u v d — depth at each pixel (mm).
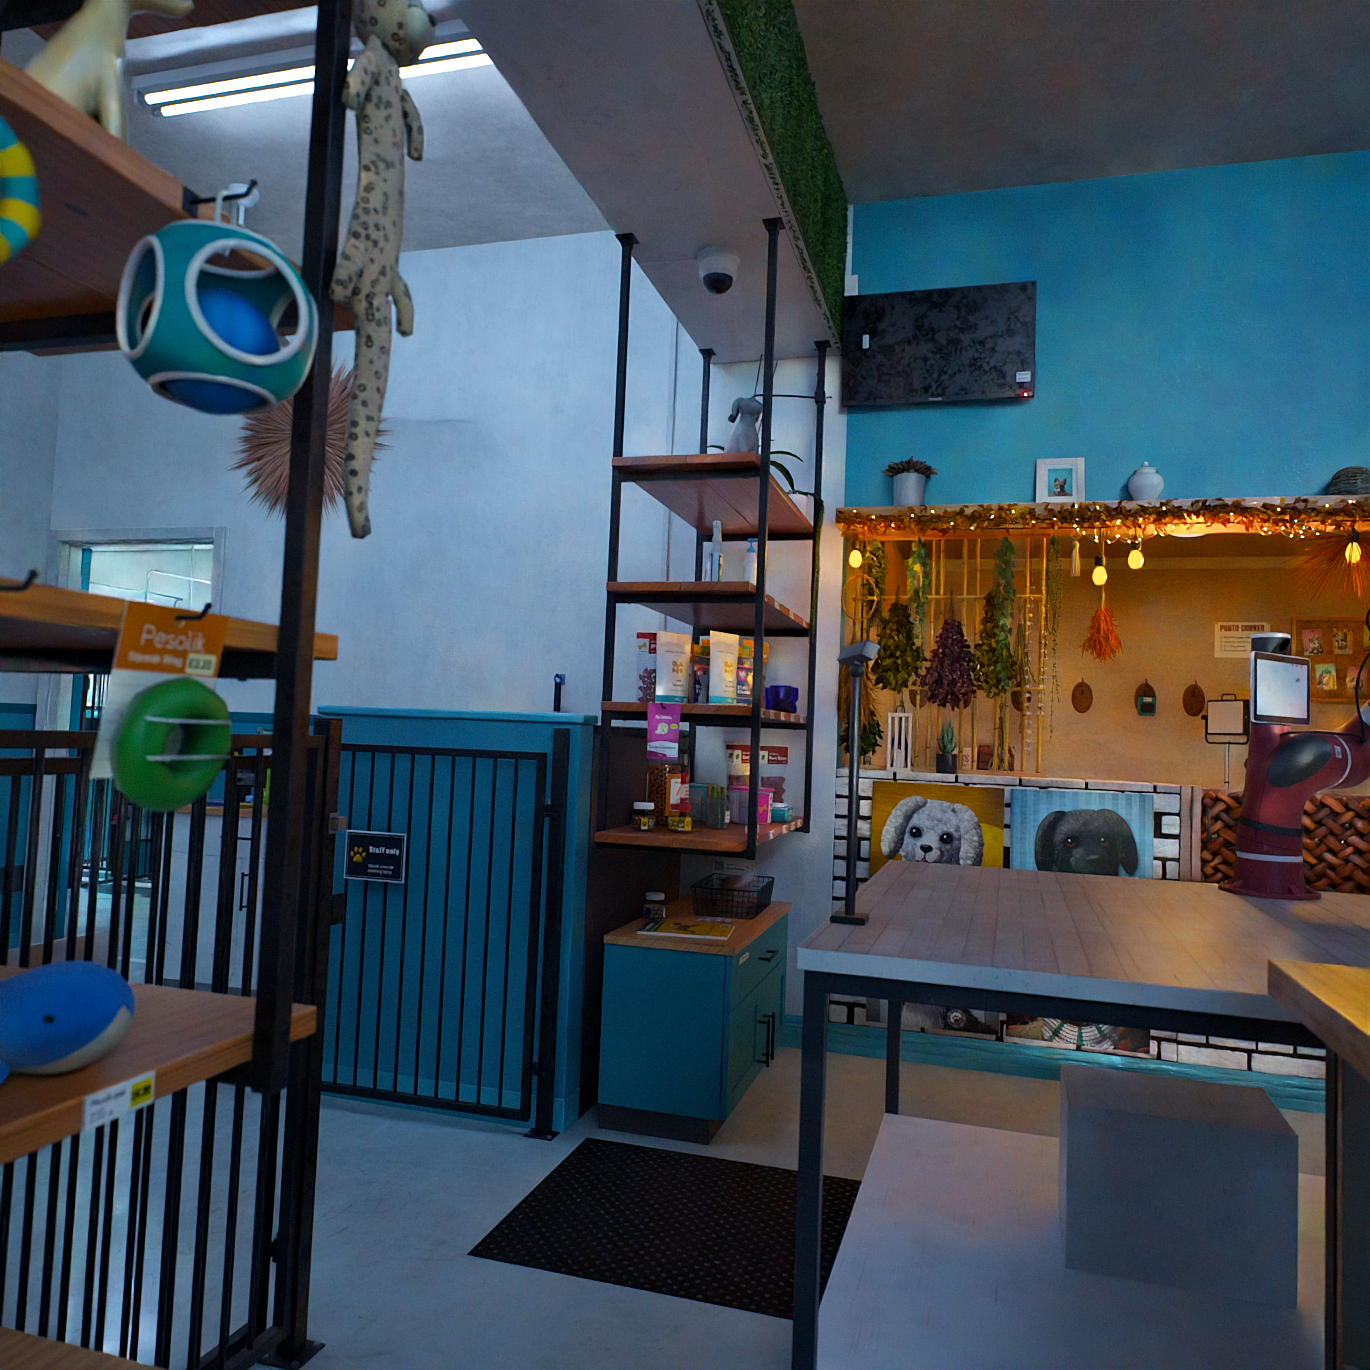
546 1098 3066
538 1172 2812
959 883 2383
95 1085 828
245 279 922
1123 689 6375
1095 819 3788
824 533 4165
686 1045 3080
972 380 3953
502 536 4569
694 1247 2428
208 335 805
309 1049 1972
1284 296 3747
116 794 7521
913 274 4133
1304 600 6128
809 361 4229
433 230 4586
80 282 1029
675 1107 3077
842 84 3454
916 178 4009
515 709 4496
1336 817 3600
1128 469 3857
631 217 3140
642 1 2212
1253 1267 1855
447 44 3221
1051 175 3951
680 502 3595
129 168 827
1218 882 3689
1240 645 6207
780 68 2905
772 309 3112
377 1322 2078
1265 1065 3604
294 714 999
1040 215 4009
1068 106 3523
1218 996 1399
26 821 5203
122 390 5224
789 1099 3460
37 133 766
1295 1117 3481
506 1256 2352
